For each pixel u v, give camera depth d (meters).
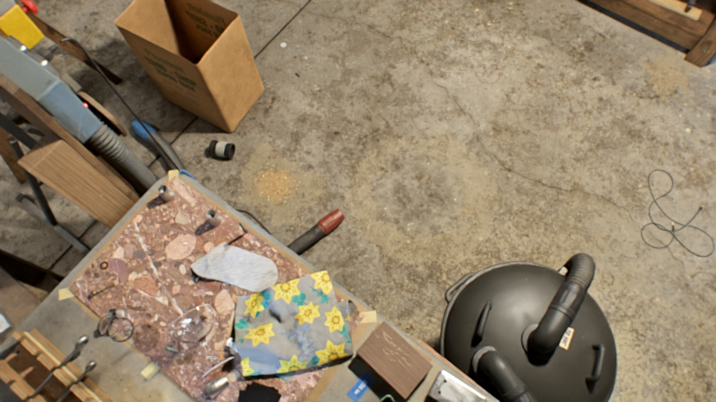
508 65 2.524
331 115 2.435
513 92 2.464
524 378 1.391
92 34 2.650
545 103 2.437
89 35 2.647
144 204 1.287
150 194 1.298
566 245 2.169
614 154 2.327
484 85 2.482
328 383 1.117
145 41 2.001
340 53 2.572
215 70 2.053
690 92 2.443
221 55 2.040
